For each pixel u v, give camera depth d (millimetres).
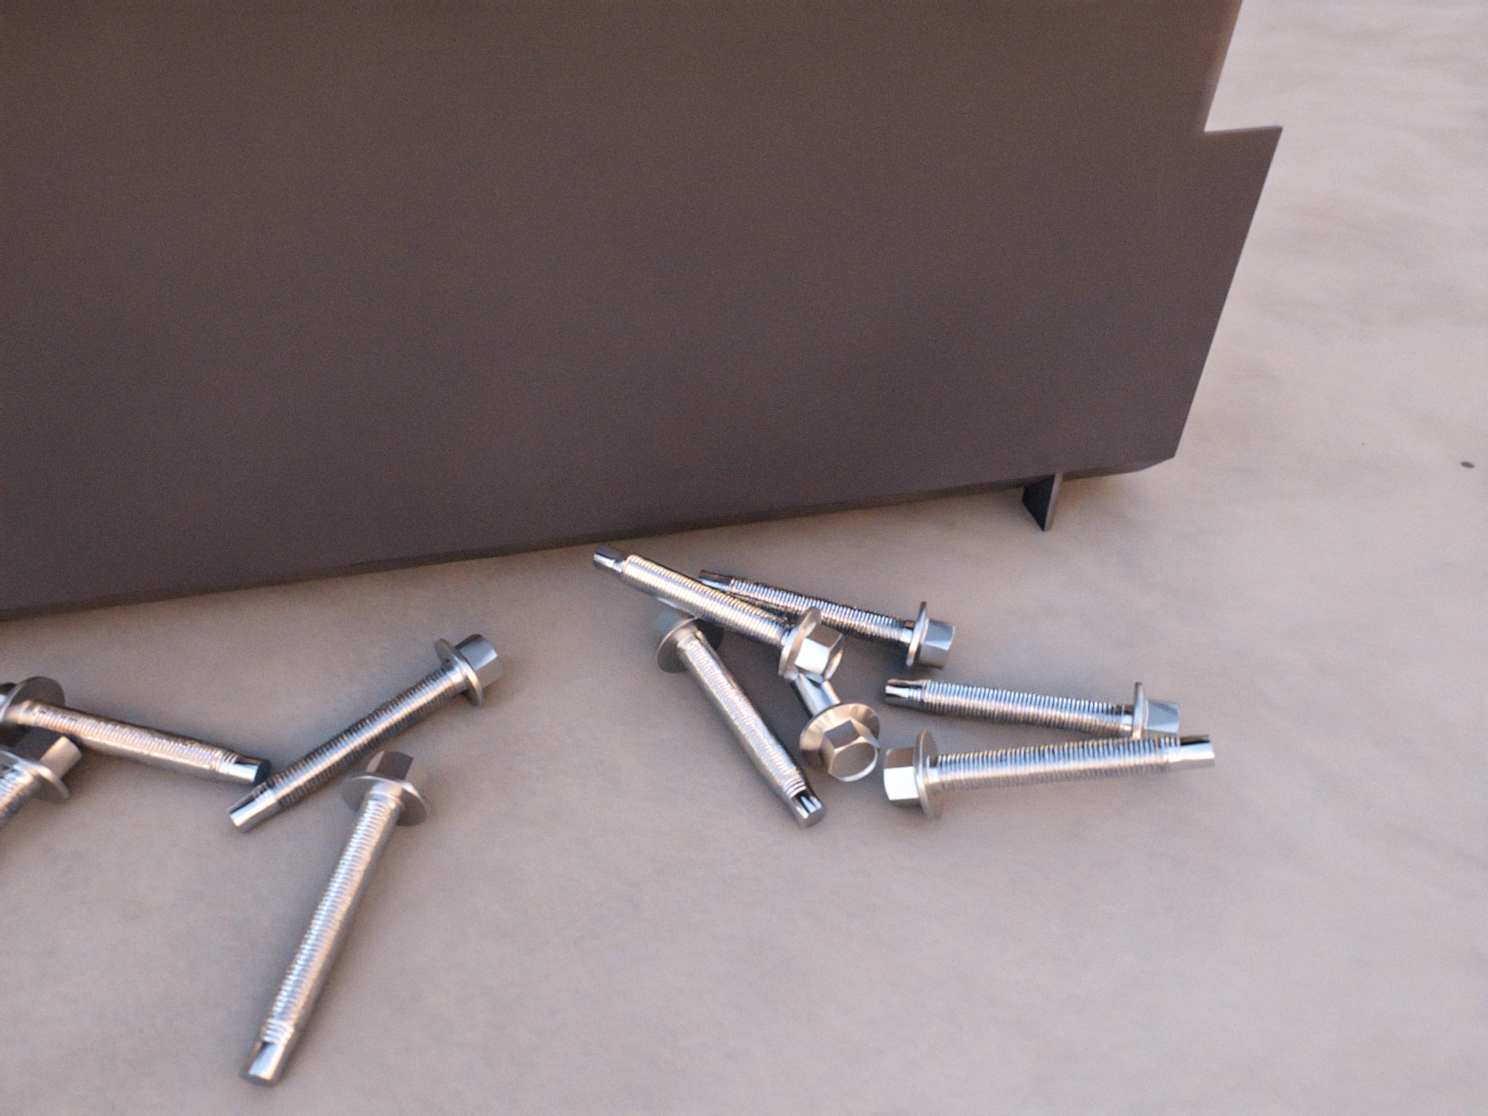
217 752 342
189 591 392
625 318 346
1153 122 341
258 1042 271
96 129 281
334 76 284
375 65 285
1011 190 345
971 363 386
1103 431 420
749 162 322
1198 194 361
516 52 289
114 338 317
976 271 362
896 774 326
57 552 360
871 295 360
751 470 397
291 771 335
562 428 368
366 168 301
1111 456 430
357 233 312
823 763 335
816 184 330
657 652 369
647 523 403
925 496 439
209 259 308
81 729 346
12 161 282
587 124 305
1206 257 378
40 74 271
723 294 348
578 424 369
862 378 381
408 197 308
